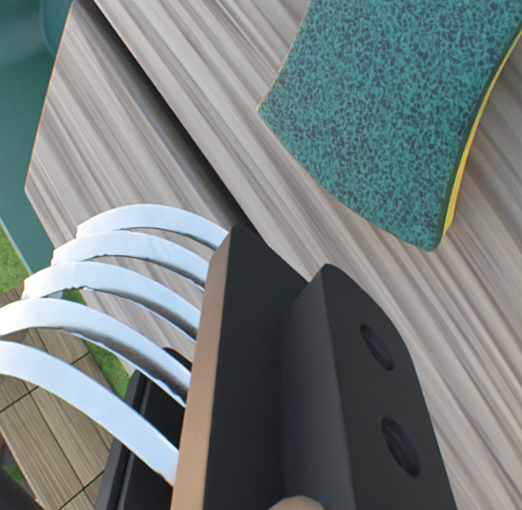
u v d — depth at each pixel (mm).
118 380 1742
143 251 72
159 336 265
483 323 157
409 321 174
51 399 1622
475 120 127
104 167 255
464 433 171
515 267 145
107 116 243
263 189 198
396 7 122
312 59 141
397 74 127
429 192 130
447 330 166
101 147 253
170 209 79
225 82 195
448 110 121
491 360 158
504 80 133
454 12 113
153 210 81
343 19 131
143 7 210
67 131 268
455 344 165
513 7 104
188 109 211
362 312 54
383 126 133
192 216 78
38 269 763
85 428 1642
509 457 162
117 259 270
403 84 127
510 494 165
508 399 157
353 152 141
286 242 199
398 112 130
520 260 144
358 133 139
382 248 174
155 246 72
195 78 204
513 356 153
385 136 134
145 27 213
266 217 201
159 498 54
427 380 176
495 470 167
